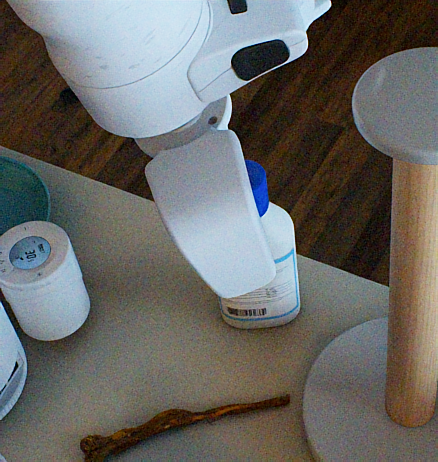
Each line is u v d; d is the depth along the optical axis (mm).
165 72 513
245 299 739
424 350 612
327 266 802
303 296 787
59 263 720
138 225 853
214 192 552
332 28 2358
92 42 489
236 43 524
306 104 2209
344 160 2091
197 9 515
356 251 1938
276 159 2116
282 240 697
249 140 2160
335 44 2322
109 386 756
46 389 761
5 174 892
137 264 826
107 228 855
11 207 878
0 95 2349
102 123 555
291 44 534
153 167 575
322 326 767
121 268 826
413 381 640
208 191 553
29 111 2302
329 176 2068
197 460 709
